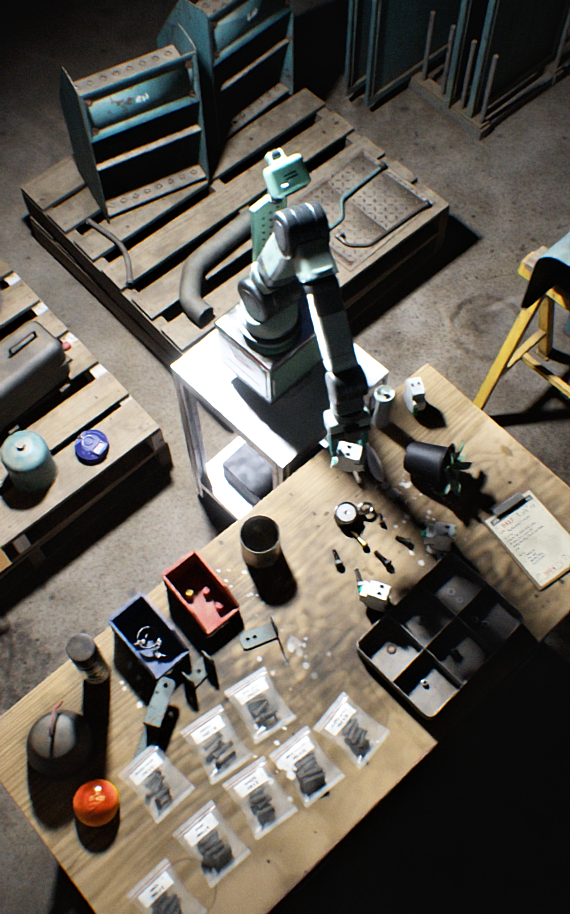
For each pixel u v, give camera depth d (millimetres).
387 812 2958
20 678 3163
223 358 2620
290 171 2158
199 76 3533
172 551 3356
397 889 2861
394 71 4184
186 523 3402
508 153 4160
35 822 2152
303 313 2516
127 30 4544
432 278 3867
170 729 2240
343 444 2222
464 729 3067
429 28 4037
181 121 3528
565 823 2936
